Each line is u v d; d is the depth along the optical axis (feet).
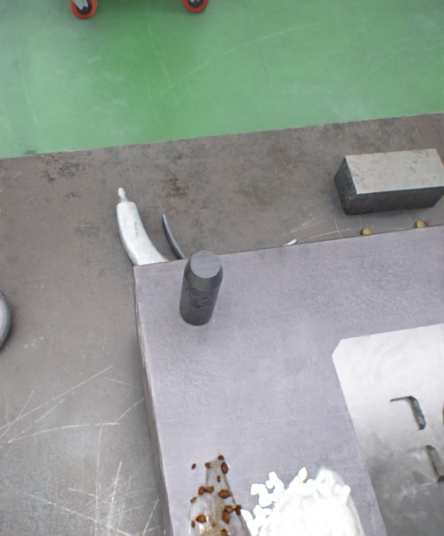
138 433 1.742
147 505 1.646
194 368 1.302
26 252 2.020
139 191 2.173
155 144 2.287
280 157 2.290
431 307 1.410
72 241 2.052
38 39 5.927
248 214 2.150
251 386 1.289
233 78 5.812
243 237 2.100
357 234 2.134
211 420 1.247
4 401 1.766
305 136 2.351
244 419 1.252
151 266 1.422
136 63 5.838
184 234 2.092
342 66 5.984
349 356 1.336
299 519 1.161
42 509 1.626
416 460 1.253
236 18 6.253
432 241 1.504
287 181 2.234
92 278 1.985
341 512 1.170
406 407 1.309
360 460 1.224
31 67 5.730
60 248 2.035
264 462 1.211
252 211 2.157
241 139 2.324
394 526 1.165
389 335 1.368
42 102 5.516
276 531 1.146
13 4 6.163
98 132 5.375
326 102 5.723
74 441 1.720
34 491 1.648
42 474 1.671
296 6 6.406
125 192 2.117
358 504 1.181
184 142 2.300
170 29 6.110
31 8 6.148
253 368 1.309
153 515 1.635
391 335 1.368
